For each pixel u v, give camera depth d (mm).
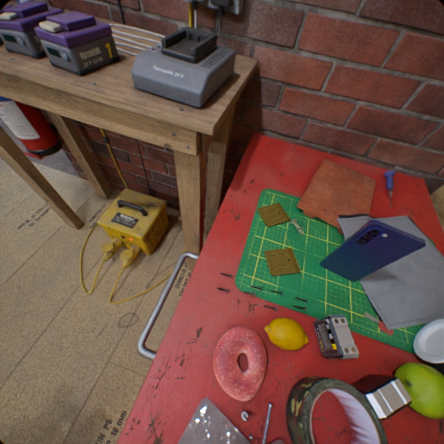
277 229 482
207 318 360
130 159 1081
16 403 746
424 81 516
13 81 445
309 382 292
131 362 845
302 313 382
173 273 424
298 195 557
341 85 566
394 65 508
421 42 467
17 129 913
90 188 1337
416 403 289
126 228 944
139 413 283
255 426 288
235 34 554
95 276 973
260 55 569
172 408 289
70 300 952
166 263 1103
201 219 699
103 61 436
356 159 706
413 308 405
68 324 898
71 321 905
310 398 267
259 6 500
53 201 954
